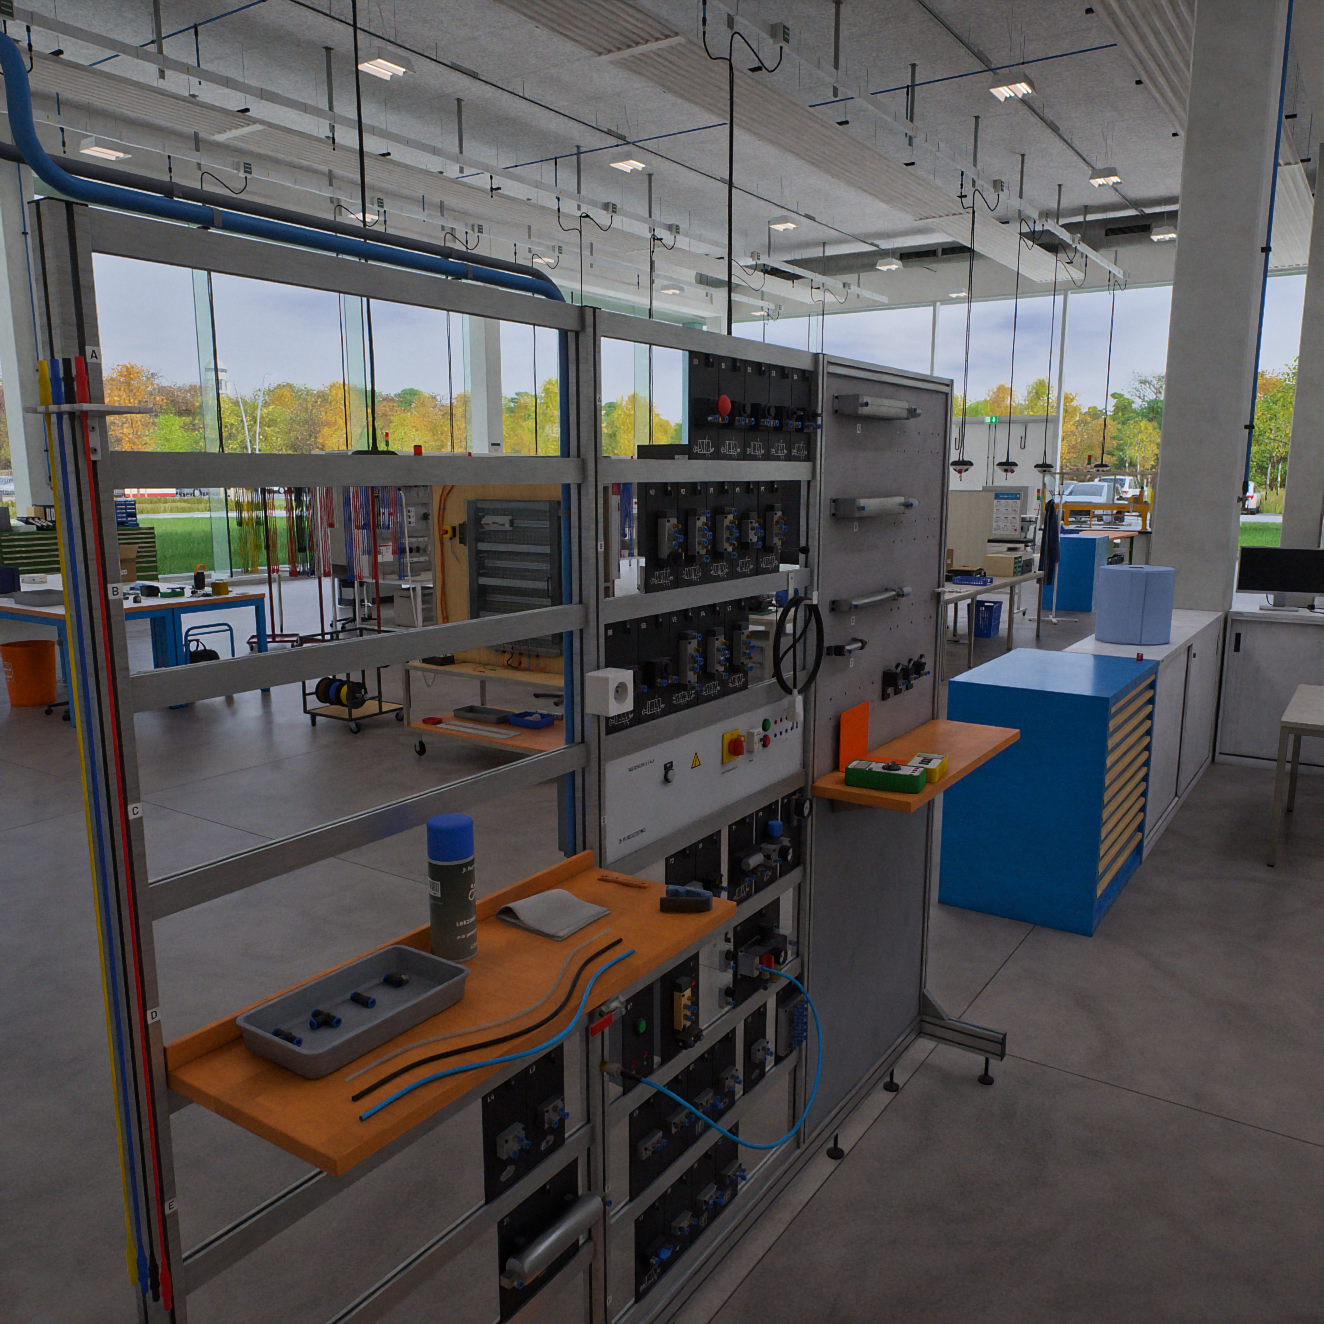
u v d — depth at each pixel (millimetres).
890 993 3231
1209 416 6738
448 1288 2530
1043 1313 2455
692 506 2084
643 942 1594
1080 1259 2624
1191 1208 2805
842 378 2550
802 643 2555
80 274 1081
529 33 12207
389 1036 1312
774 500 2352
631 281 25461
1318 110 12350
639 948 1574
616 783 1967
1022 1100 3287
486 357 21659
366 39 12378
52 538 14261
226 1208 2804
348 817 1466
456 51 12731
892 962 3219
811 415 2388
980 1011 3828
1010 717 4487
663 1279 2275
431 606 11762
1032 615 14355
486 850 5452
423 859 5326
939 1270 2587
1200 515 6848
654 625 2016
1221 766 7009
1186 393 6790
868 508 2622
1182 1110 3236
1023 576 11785
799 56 10684
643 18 9837
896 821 3131
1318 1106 3256
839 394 2545
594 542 1814
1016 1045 3602
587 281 24017
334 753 7325
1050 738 4409
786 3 11422
